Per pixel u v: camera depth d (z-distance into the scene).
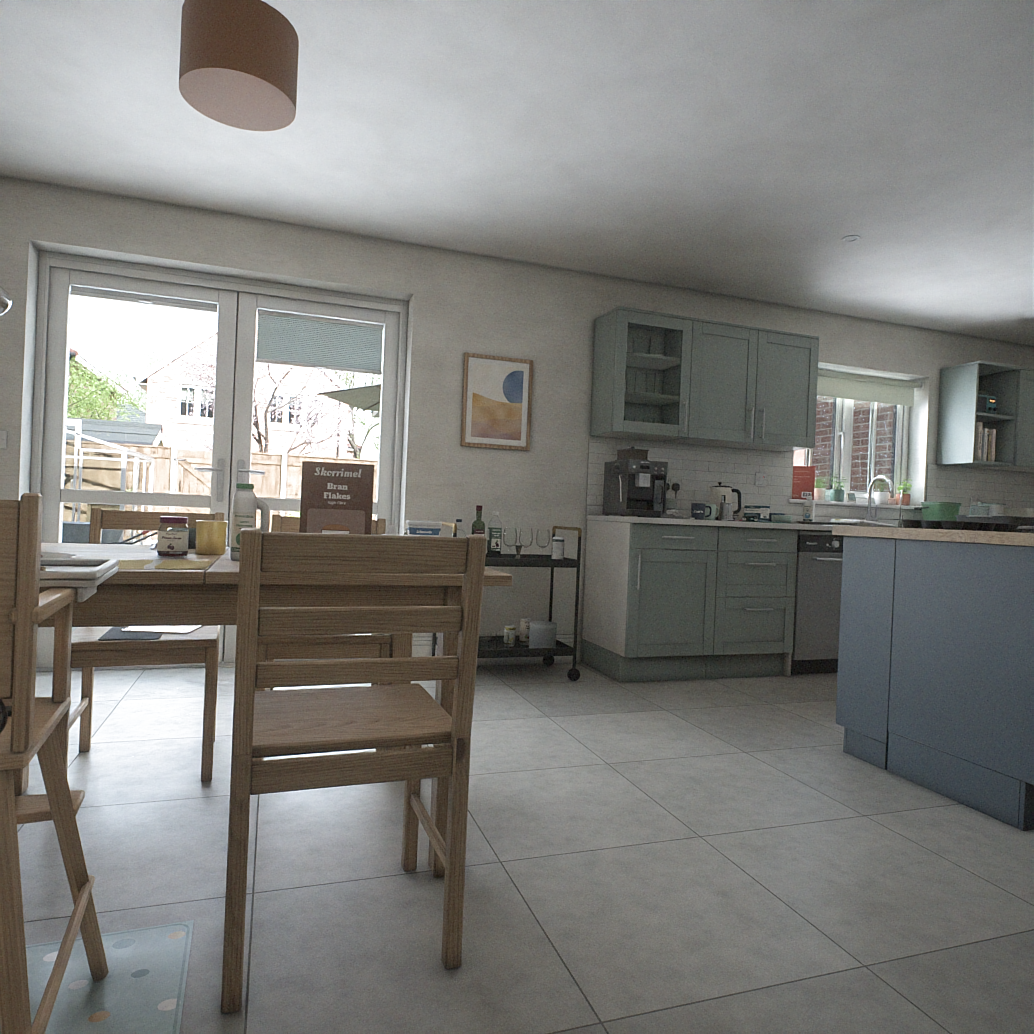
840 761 2.732
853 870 1.868
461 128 2.775
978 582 2.328
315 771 1.301
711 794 2.347
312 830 1.966
